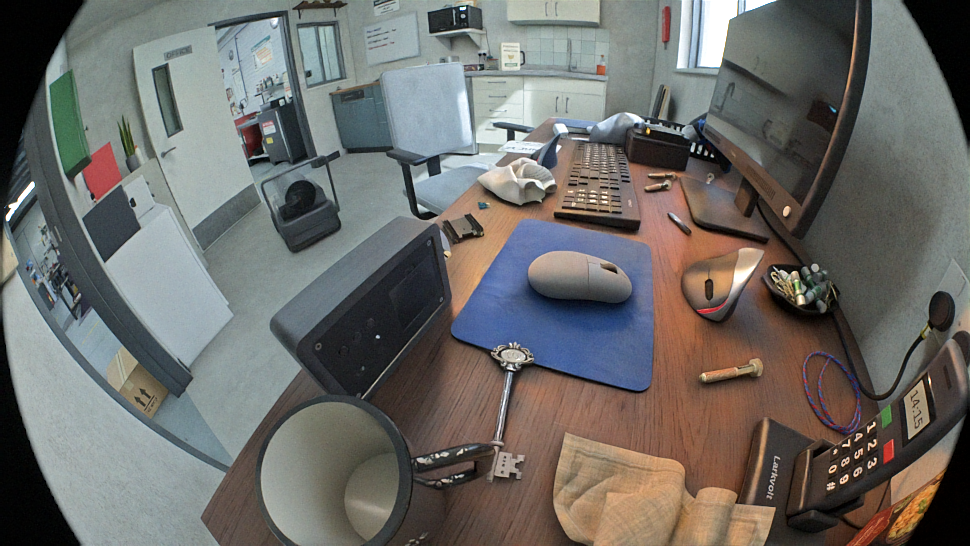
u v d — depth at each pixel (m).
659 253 0.352
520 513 0.148
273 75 3.374
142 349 0.624
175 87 1.084
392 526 0.078
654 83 2.152
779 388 0.183
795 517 0.075
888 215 0.132
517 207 0.453
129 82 0.647
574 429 0.193
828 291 0.241
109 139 0.681
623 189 0.462
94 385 0.121
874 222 0.165
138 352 0.605
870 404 0.117
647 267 0.324
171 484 0.169
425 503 0.106
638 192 0.498
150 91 0.847
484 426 0.199
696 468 0.153
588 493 0.152
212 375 0.943
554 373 0.231
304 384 0.222
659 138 0.589
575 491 0.152
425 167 2.737
